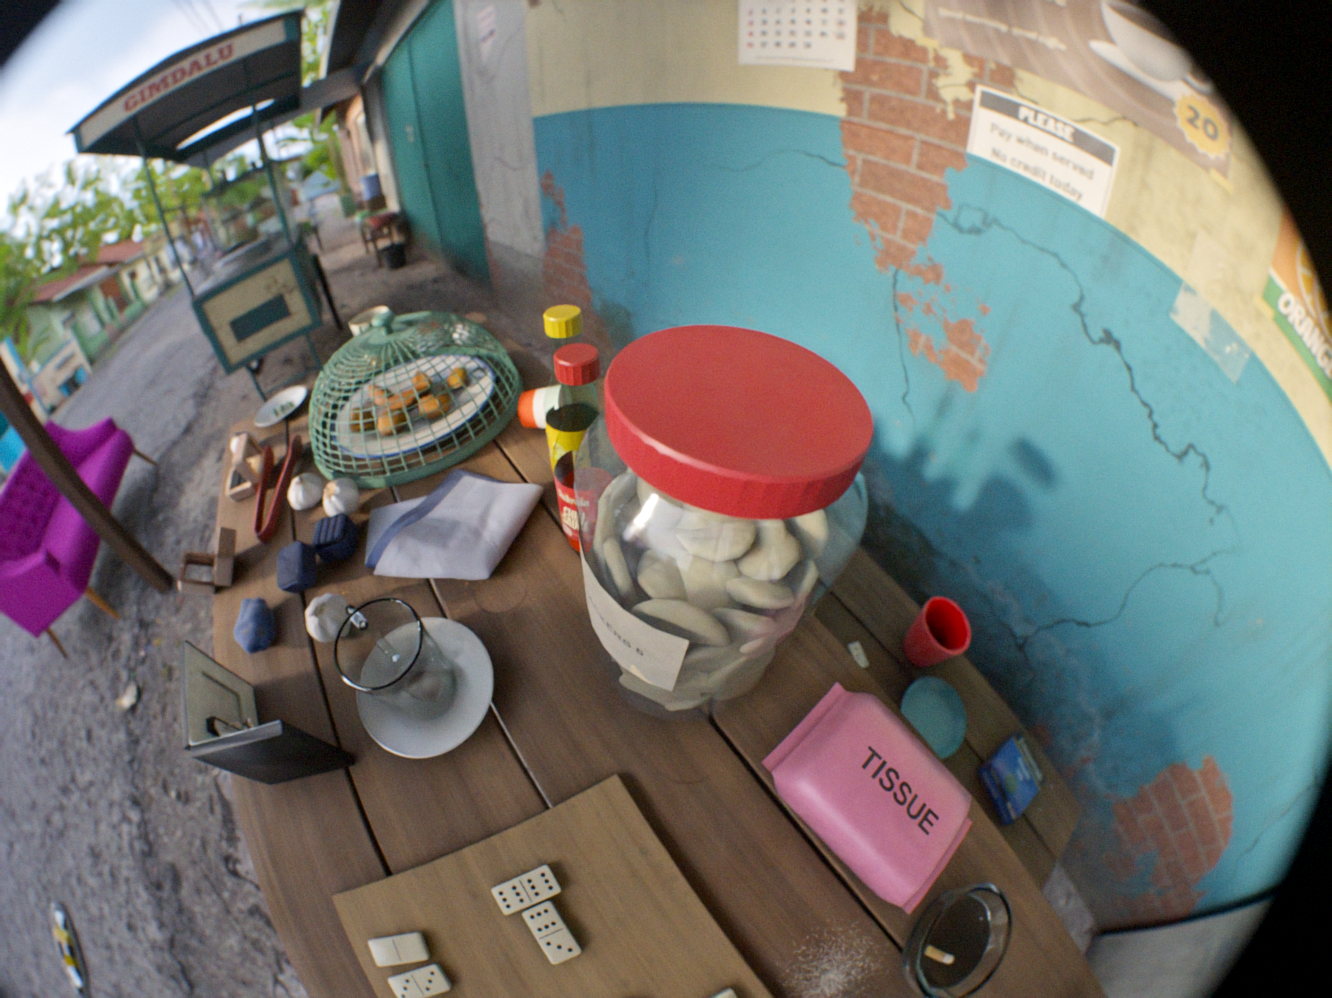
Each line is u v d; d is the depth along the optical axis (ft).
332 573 1.454
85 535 3.555
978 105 0.883
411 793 0.996
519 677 1.212
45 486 3.476
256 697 1.140
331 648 1.266
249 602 1.284
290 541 1.559
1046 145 0.722
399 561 1.371
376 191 12.426
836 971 0.631
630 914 0.783
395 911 0.763
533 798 0.999
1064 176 0.753
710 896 0.819
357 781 1.004
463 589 1.400
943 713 1.872
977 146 1.076
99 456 4.552
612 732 1.106
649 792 1.002
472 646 1.222
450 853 0.899
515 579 1.419
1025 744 1.567
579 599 1.365
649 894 0.813
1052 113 0.552
